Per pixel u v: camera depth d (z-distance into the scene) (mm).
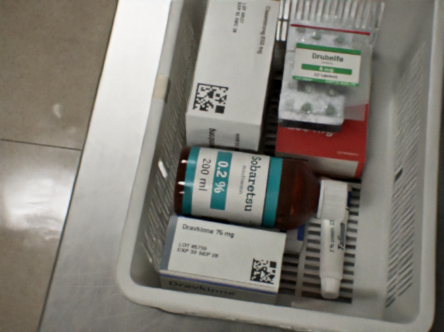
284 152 795
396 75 866
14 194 1763
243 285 707
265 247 717
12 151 1804
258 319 674
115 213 804
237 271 708
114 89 861
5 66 1893
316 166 809
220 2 798
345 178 820
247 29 786
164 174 822
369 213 803
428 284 684
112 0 1972
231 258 713
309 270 779
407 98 820
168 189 784
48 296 770
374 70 870
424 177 727
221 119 746
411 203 813
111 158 829
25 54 1906
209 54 774
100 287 774
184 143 829
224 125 752
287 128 806
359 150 797
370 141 835
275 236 722
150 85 864
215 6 796
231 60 772
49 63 1898
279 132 804
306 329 743
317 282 774
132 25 894
